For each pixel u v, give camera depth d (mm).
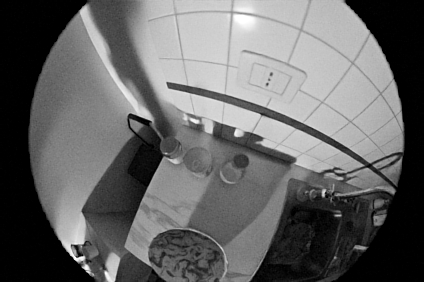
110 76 346
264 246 262
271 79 169
